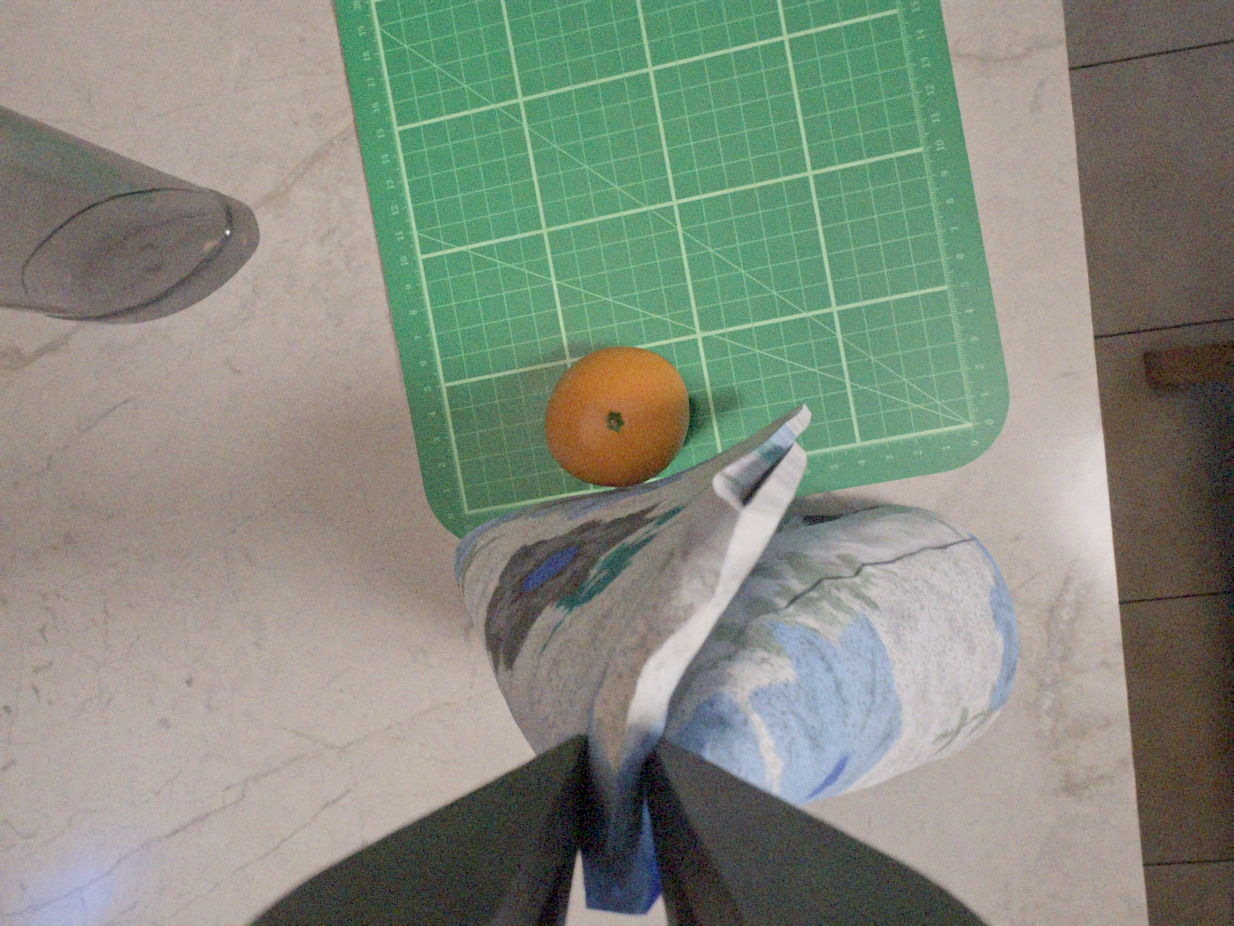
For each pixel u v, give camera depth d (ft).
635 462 1.012
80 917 1.290
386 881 0.273
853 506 1.131
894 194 1.102
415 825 0.319
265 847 1.249
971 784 1.123
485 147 1.166
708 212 1.132
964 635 0.866
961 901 0.256
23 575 1.284
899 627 0.774
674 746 0.424
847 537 0.897
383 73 1.181
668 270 1.141
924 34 1.092
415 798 1.219
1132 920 1.104
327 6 1.198
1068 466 1.096
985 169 1.097
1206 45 3.728
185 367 1.241
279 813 1.245
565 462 1.033
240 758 1.250
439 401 1.186
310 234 1.212
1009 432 1.104
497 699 1.199
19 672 1.290
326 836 1.237
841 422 1.119
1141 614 3.832
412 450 1.203
